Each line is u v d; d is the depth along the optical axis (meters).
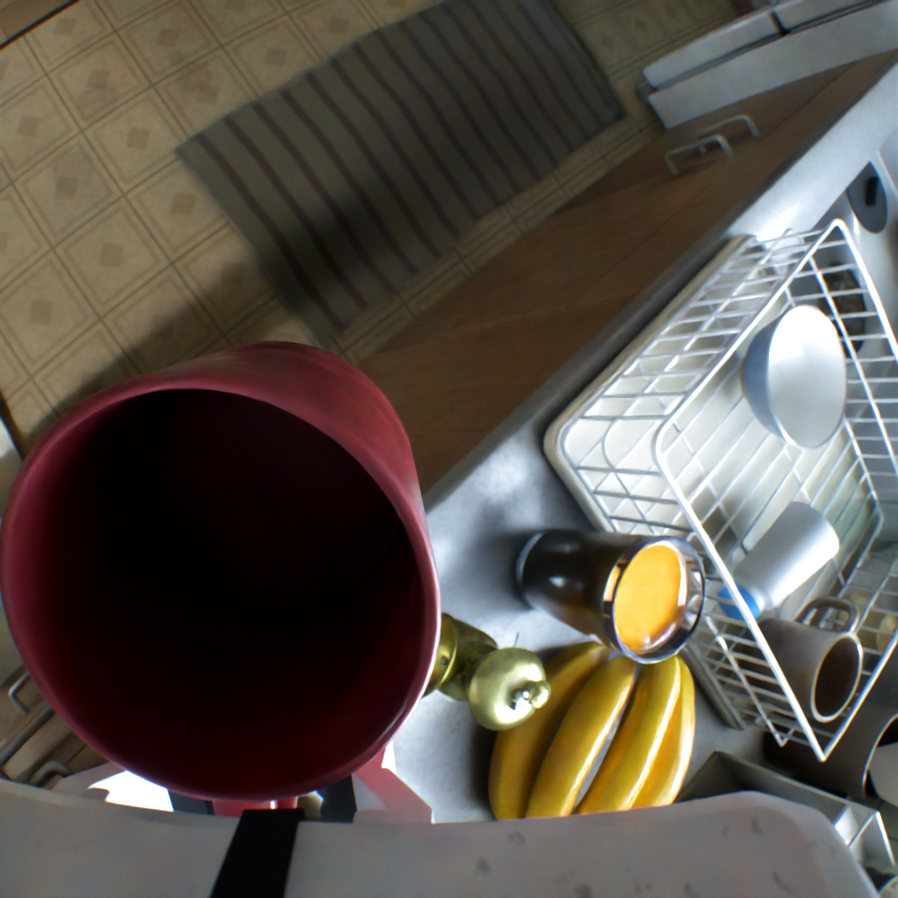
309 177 1.241
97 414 0.116
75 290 1.064
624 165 1.401
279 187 1.215
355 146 1.277
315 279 1.252
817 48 1.153
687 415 0.597
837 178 0.718
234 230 1.189
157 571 0.189
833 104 0.852
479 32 1.390
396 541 0.205
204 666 0.168
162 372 0.109
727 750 0.650
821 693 0.585
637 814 0.102
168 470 0.203
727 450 0.594
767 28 1.204
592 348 0.564
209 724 0.145
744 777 0.628
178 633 0.175
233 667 0.172
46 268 1.037
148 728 0.134
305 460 0.207
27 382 1.032
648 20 1.627
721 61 1.363
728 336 0.595
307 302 1.246
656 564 0.445
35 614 0.121
